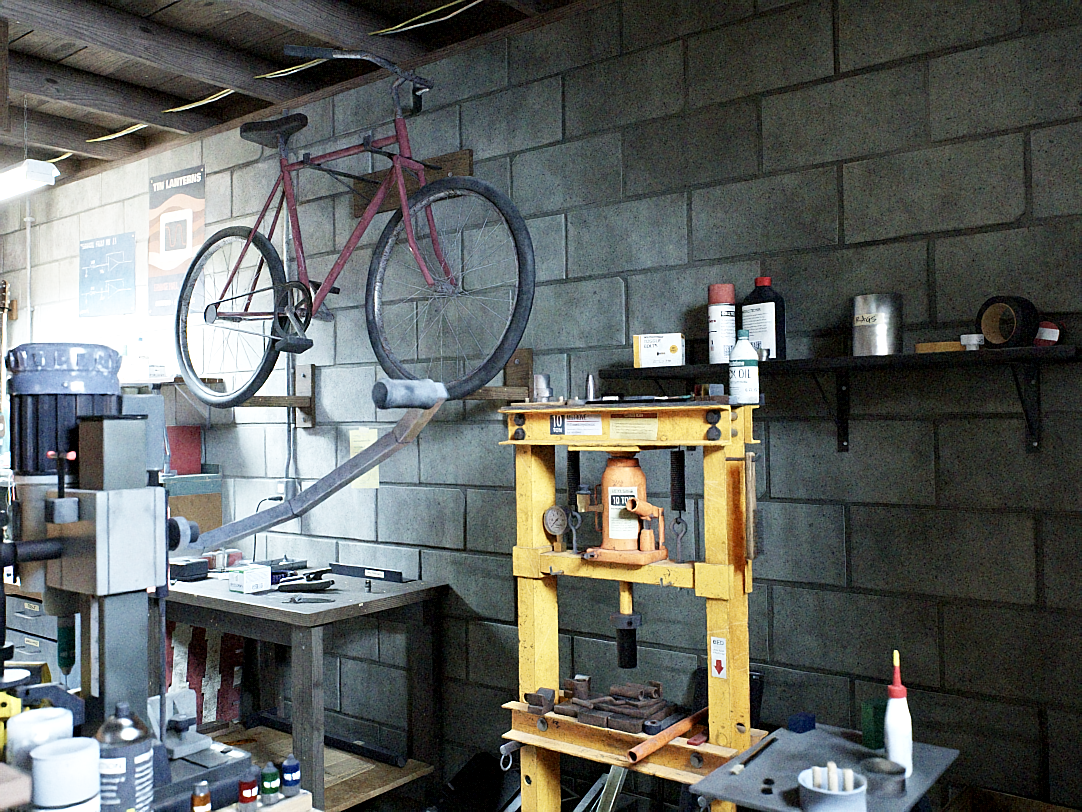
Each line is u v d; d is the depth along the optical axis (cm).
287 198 302.5
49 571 124.6
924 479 213.6
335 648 335.2
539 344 280.7
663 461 254.7
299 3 287.5
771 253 236.9
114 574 118.9
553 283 278.4
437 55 307.8
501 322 289.7
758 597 237.9
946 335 211.0
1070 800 195.5
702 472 247.6
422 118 311.0
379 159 323.3
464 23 321.0
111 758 109.2
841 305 225.6
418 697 302.7
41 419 125.2
